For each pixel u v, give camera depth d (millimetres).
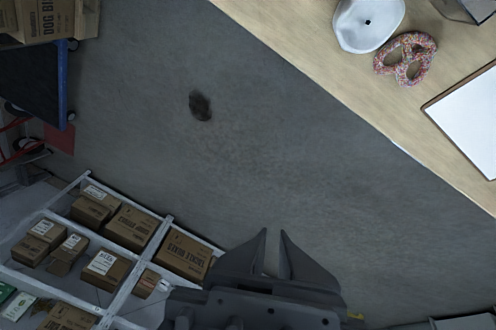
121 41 1314
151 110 1565
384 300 2339
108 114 1679
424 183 1414
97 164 2081
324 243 2007
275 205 1855
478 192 448
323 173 1548
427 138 407
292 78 1216
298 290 94
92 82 1537
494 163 403
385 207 1601
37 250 1674
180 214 2260
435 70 344
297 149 1481
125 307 2015
